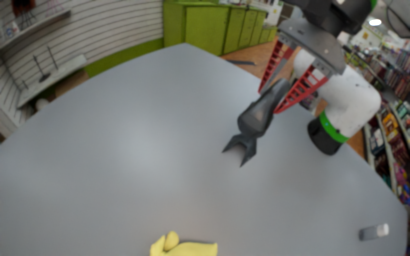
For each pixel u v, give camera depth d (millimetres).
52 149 278
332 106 334
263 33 3020
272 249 218
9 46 372
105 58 1359
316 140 396
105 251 176
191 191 288
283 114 477
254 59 2536
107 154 309
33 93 668
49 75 819
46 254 115
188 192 286
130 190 268
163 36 1786
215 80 551
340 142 341
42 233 141
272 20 3853
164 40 1822
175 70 570
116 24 1198
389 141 921
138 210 245
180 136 372
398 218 197
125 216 232
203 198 281
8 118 422
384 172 919
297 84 203
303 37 170
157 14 1484
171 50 700
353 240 201
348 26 119
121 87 472
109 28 1167
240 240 231
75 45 979
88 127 348
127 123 376
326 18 126
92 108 394
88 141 320
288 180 322
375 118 1503
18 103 576
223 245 223
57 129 322
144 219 236
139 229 222
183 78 537
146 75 531
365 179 328
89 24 964
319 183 319
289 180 322
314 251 204
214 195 288
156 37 1719
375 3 67
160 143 351
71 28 837
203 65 620
